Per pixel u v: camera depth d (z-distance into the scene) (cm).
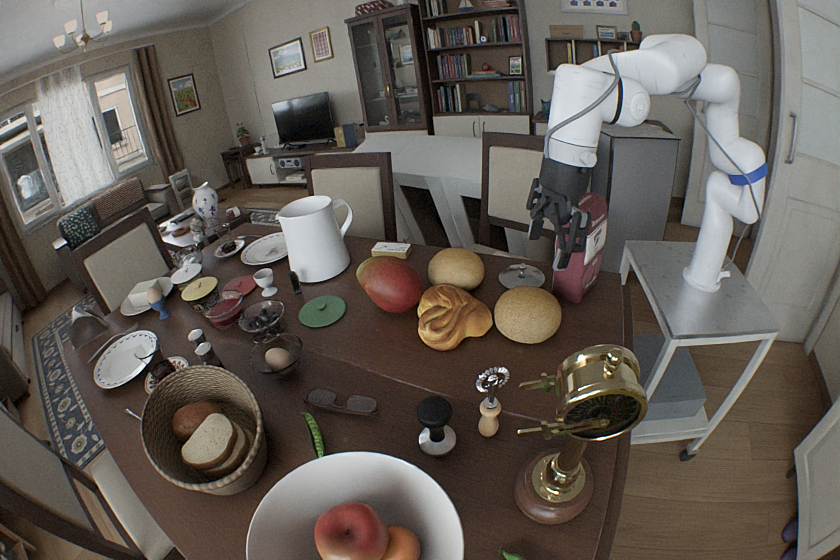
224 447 39.7
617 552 63.1
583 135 38.4
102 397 54.3
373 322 68.3
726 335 53.8
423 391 51.7
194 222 203.7
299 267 82.9
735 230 185.1
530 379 49.7
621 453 36.9
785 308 92.5
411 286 64.6
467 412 46.9
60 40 153.9
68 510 34.9
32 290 259.2
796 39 44.6
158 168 408.0
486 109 289.9
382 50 288.4
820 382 63.9
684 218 213.6
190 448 39.3
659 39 42.6
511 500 33.7
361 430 46.8
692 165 192.1
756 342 106.8
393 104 312.7
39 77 217.8
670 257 82.2
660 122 219.7
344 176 127.1
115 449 43.0
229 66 438.9
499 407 39.7
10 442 33.4
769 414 73.9
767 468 56.5
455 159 160.9
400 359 58.5
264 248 105.6
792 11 39.2
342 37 337.8
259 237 115.4
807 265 78.4
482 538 30.1
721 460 71.9
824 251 69.2
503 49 267.8
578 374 23.3
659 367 63.9
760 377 90.6
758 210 46.5
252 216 367.7
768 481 52.0
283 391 55.1
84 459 107.2
